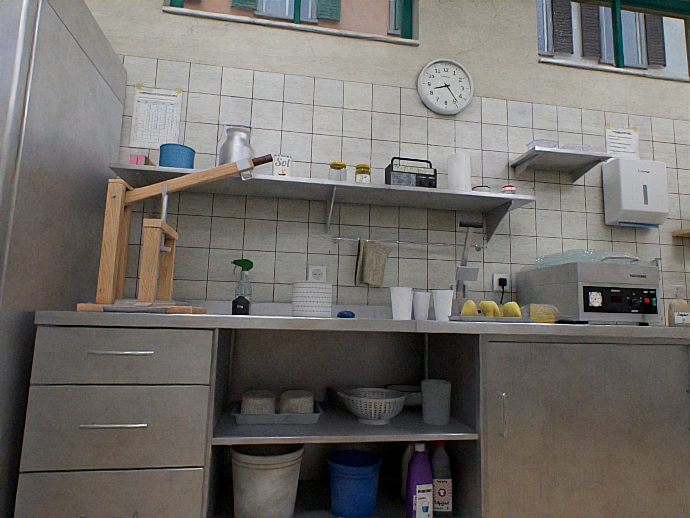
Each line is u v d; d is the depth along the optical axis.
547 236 2.307
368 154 2.196
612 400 1.605
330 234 2.109
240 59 2.153
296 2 2.375
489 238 2.211
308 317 1.479
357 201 2.111
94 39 1.652
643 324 1.826
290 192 1.987
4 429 1.212
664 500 1.588
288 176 1.971
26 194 1.261
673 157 2.510
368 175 1.987
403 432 1.485
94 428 1.231
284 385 1.968
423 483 1.555
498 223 2.126
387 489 1.844
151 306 1.486
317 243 2.092
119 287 1.639
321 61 2.224
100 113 1.739
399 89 2.271
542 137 2.380
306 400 1.625
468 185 2.088
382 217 2.165
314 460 1.948
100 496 1.249
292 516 1.553
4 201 1.162
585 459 1.536
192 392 1.326
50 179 1.388
